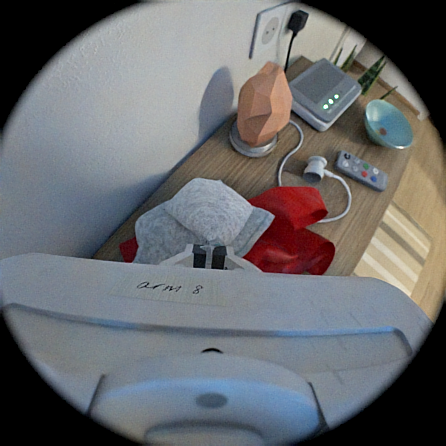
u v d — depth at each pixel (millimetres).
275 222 330
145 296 74
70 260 90
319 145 431
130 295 74
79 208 263
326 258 325
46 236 241
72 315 62
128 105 217
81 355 51
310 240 333
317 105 414
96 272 85
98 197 282
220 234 161
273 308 76
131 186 333
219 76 316
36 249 238
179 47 212
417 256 1222
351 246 381
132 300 72
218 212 197
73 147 195
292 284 92
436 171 1419
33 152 161
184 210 220
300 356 59
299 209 319
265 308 75
